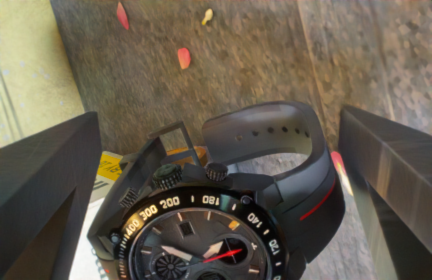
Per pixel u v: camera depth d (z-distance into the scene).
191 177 0.121
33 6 0.654
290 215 0.126
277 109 0.159
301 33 0.356
